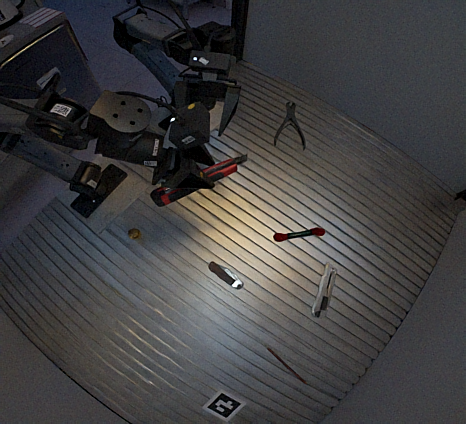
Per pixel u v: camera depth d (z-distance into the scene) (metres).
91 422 0.460
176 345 0.624
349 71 0.701
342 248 0.717
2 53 0.740
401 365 0.517
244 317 0.665
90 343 0.613
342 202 0.760
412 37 0.474
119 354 0.609
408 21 0.442
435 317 0.545
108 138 0.308
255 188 0.763
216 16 2.105
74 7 2.220
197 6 2.170
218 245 0.721
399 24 0.466
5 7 0.709
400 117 0.722
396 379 0.491
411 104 0.653
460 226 0.708
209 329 0.641
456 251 0.650
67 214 0.719
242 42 0.834
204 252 0.702
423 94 0.596
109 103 0.279
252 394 0.589
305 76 0.831
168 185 0.423
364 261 0.708
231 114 0.506
